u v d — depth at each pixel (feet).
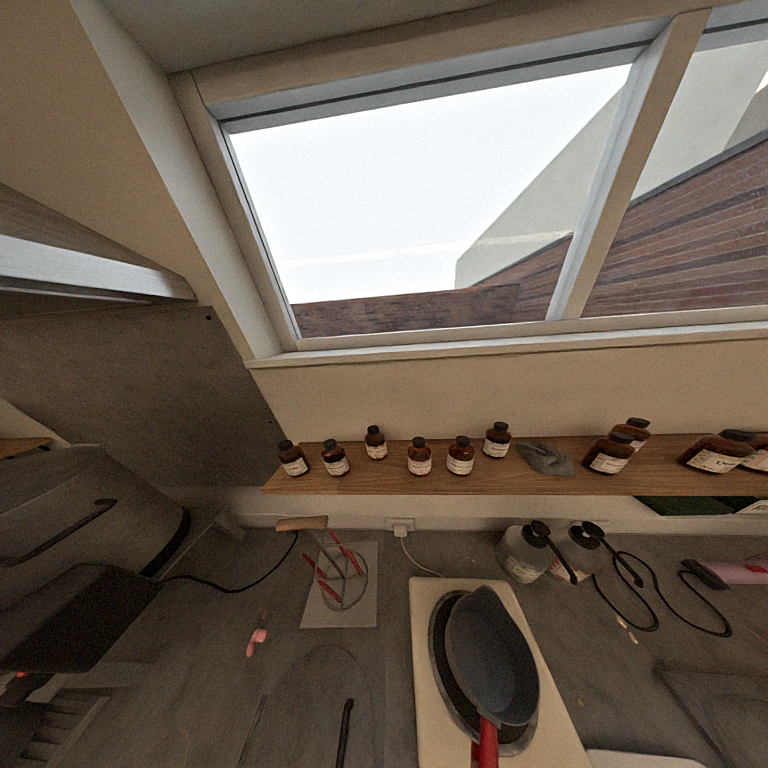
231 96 0.875
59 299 0.754
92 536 1.008
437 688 0.956
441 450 1.445
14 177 0.828
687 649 1.100
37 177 0.824
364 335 1.463
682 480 1.050
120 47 0.708
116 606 0.947
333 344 1.515
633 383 1.230
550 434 1.509
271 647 1.218
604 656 1.098
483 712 0.707
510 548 1.331
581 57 0.826
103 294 0.789
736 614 1.209
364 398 1.401
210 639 1.269
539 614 1.270
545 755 0.793
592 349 1.121
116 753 0.936
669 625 1.187
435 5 0.723
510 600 1.234
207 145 0.962
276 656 1.177
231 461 1.904
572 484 1.076
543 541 1.210
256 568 1.639
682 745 0.862
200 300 1.074
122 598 0.968
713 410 1.314
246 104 0.903
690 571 1.396
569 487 1.059
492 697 0.902
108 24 0.681
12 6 0.606
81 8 0.620
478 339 1.442
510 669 0.970
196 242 0.930
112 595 0.937
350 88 0.872
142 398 1.493
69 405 1.575
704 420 1.364
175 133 0.875
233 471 2.002
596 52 0.814
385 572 1.547
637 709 0.946
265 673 1.126
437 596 1.277
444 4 0.723
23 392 1.519
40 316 1.171
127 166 0.793
